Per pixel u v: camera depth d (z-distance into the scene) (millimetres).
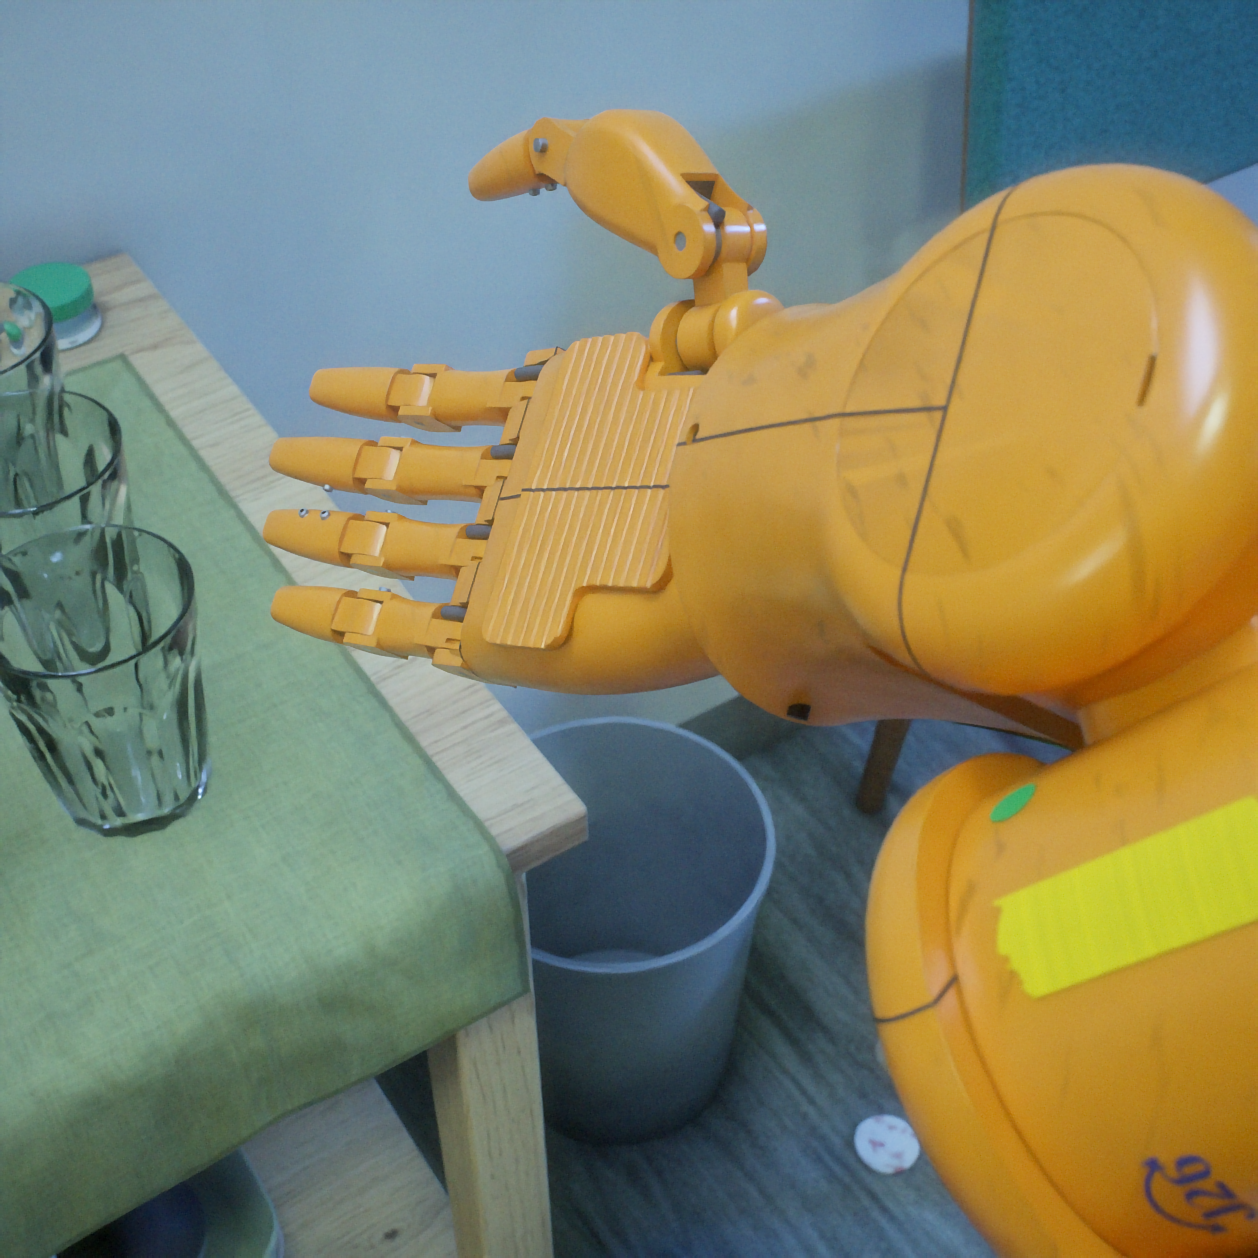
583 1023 1281
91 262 1008
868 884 1617
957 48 1307
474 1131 859
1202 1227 219
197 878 687
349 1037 692
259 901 678
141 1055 637
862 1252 1361
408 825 705
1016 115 1156
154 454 879
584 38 1115
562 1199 1393
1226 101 1265
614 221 370
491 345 1224
